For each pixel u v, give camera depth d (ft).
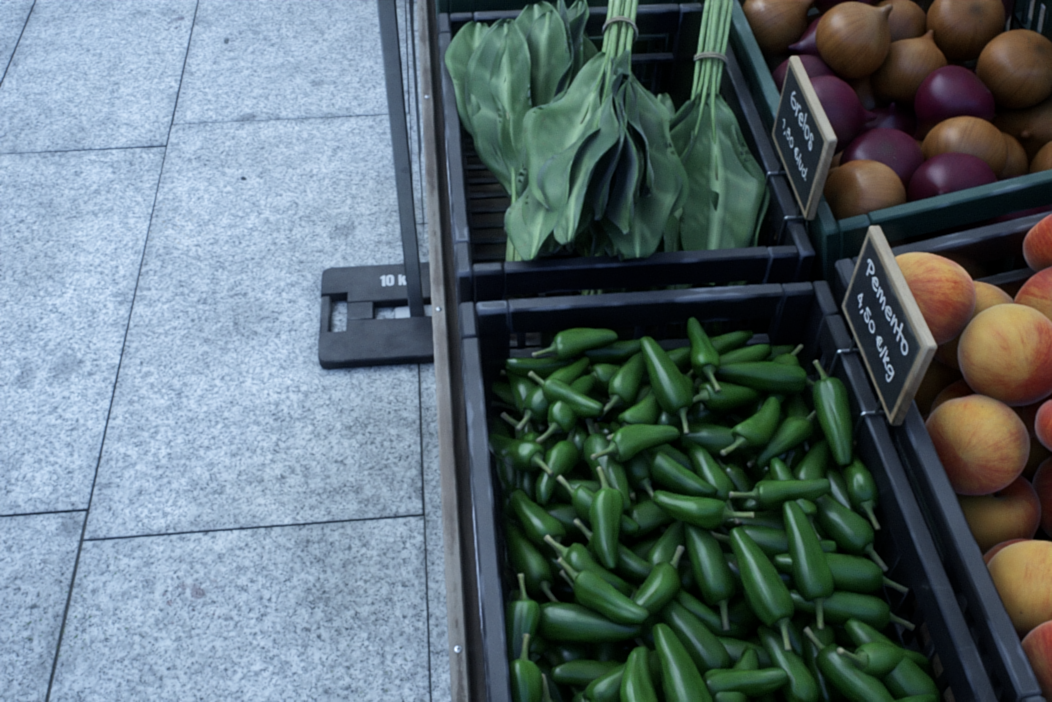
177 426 6.382
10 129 8.347
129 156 8.132
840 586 2.216
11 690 5.263
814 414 2.544
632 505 2.423
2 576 5.690
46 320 6.961
